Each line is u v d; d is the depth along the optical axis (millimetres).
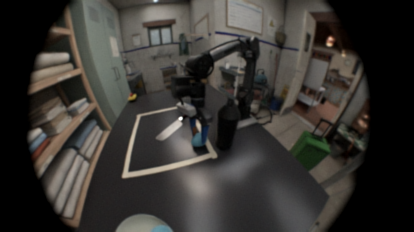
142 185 289
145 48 2252
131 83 1400
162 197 262
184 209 234
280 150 380
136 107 780
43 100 297
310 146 617
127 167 342
